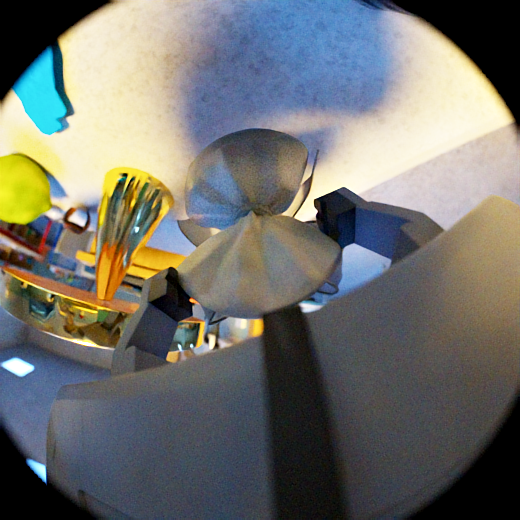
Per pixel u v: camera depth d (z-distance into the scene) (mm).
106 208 192
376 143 128
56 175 186
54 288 212
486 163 393
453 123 69
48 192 175
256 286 65
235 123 139
